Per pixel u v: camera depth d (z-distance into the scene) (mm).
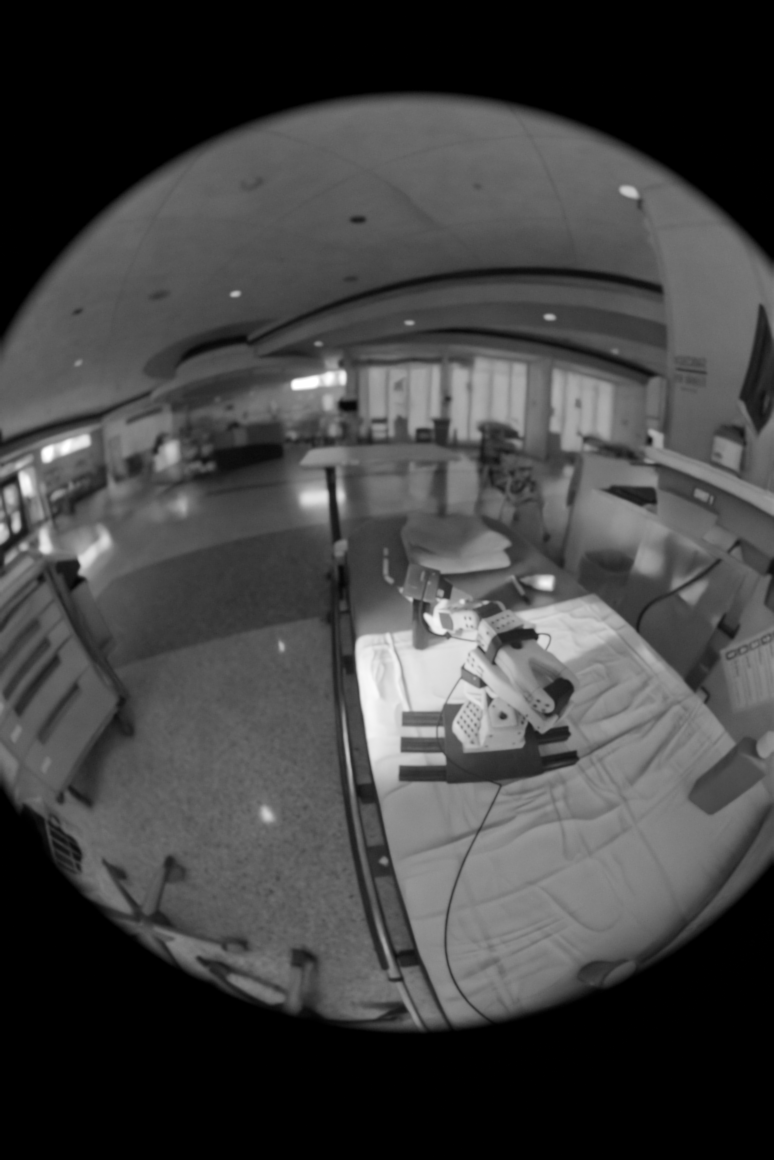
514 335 5818
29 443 2834
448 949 118
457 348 6462
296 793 795
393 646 594
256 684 1221
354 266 2720
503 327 5556
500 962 89
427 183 999
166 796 619
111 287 933
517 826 274
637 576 1296
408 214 1527
